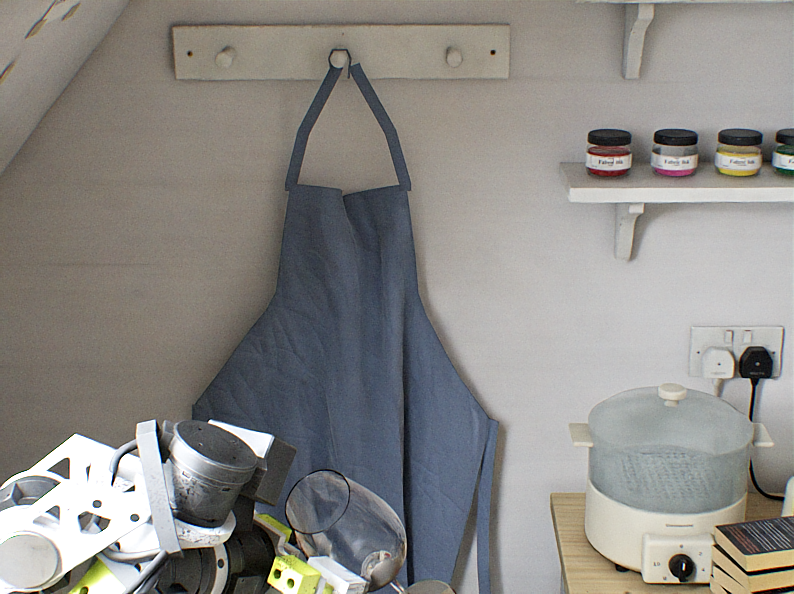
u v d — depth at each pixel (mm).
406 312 2116
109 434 2242
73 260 2144
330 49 2010
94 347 2192
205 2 2009
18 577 883
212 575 951
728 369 2151
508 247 2124
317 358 2143
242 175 2094
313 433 2197
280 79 2027
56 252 2140
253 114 2062
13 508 886
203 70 2024
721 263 2126
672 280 2137
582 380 2195
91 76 2048
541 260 2130
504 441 2233
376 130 2067
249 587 965
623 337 2170
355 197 2093
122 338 2186
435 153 2077
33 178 2102
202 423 936
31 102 1780
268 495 975
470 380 2199
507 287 2146
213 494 899
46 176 2100
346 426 2146
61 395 2220
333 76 1989
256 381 2153
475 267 2136
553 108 2051
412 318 2125
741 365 2151
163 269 2146
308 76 2024
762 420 2212
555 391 2202
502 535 2290
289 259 2084
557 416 2217
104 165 2093
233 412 2162
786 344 2169
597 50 2022
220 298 2160
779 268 2127
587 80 2036
